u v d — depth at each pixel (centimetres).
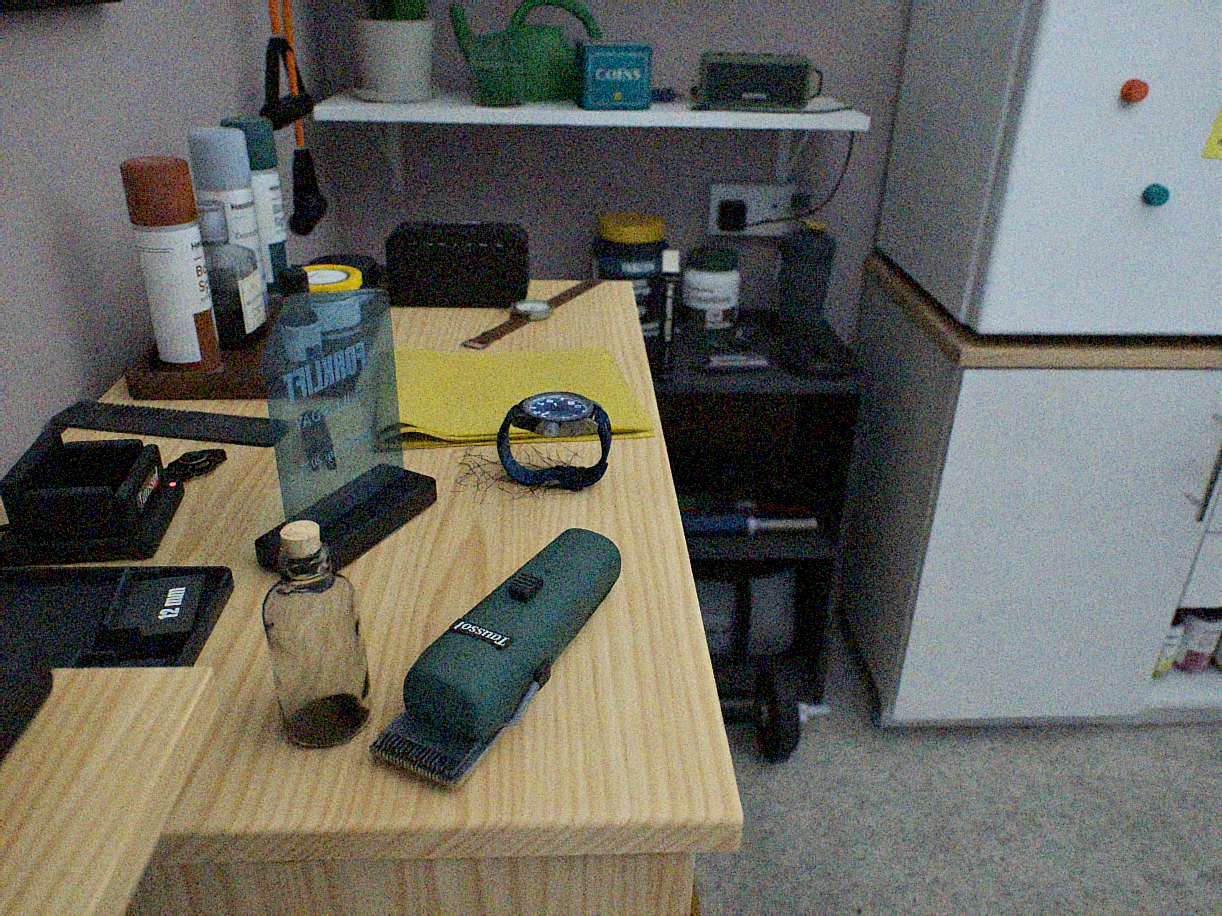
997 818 148.5
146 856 27.5
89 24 76.6
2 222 64.7
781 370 146.2
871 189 165.0
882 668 161.5
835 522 156.4
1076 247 121.1
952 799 151.7
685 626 49.9
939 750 161.2
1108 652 152.9
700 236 167.4
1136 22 109.2
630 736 42.7
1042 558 143.8
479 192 162.2
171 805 29.3
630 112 135.9
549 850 39.1
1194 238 121.2
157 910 41.1
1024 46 112.8
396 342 85.9
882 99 158.3
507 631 43.0
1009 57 116.6
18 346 66.6
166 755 29.1
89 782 28.0
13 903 24.4
